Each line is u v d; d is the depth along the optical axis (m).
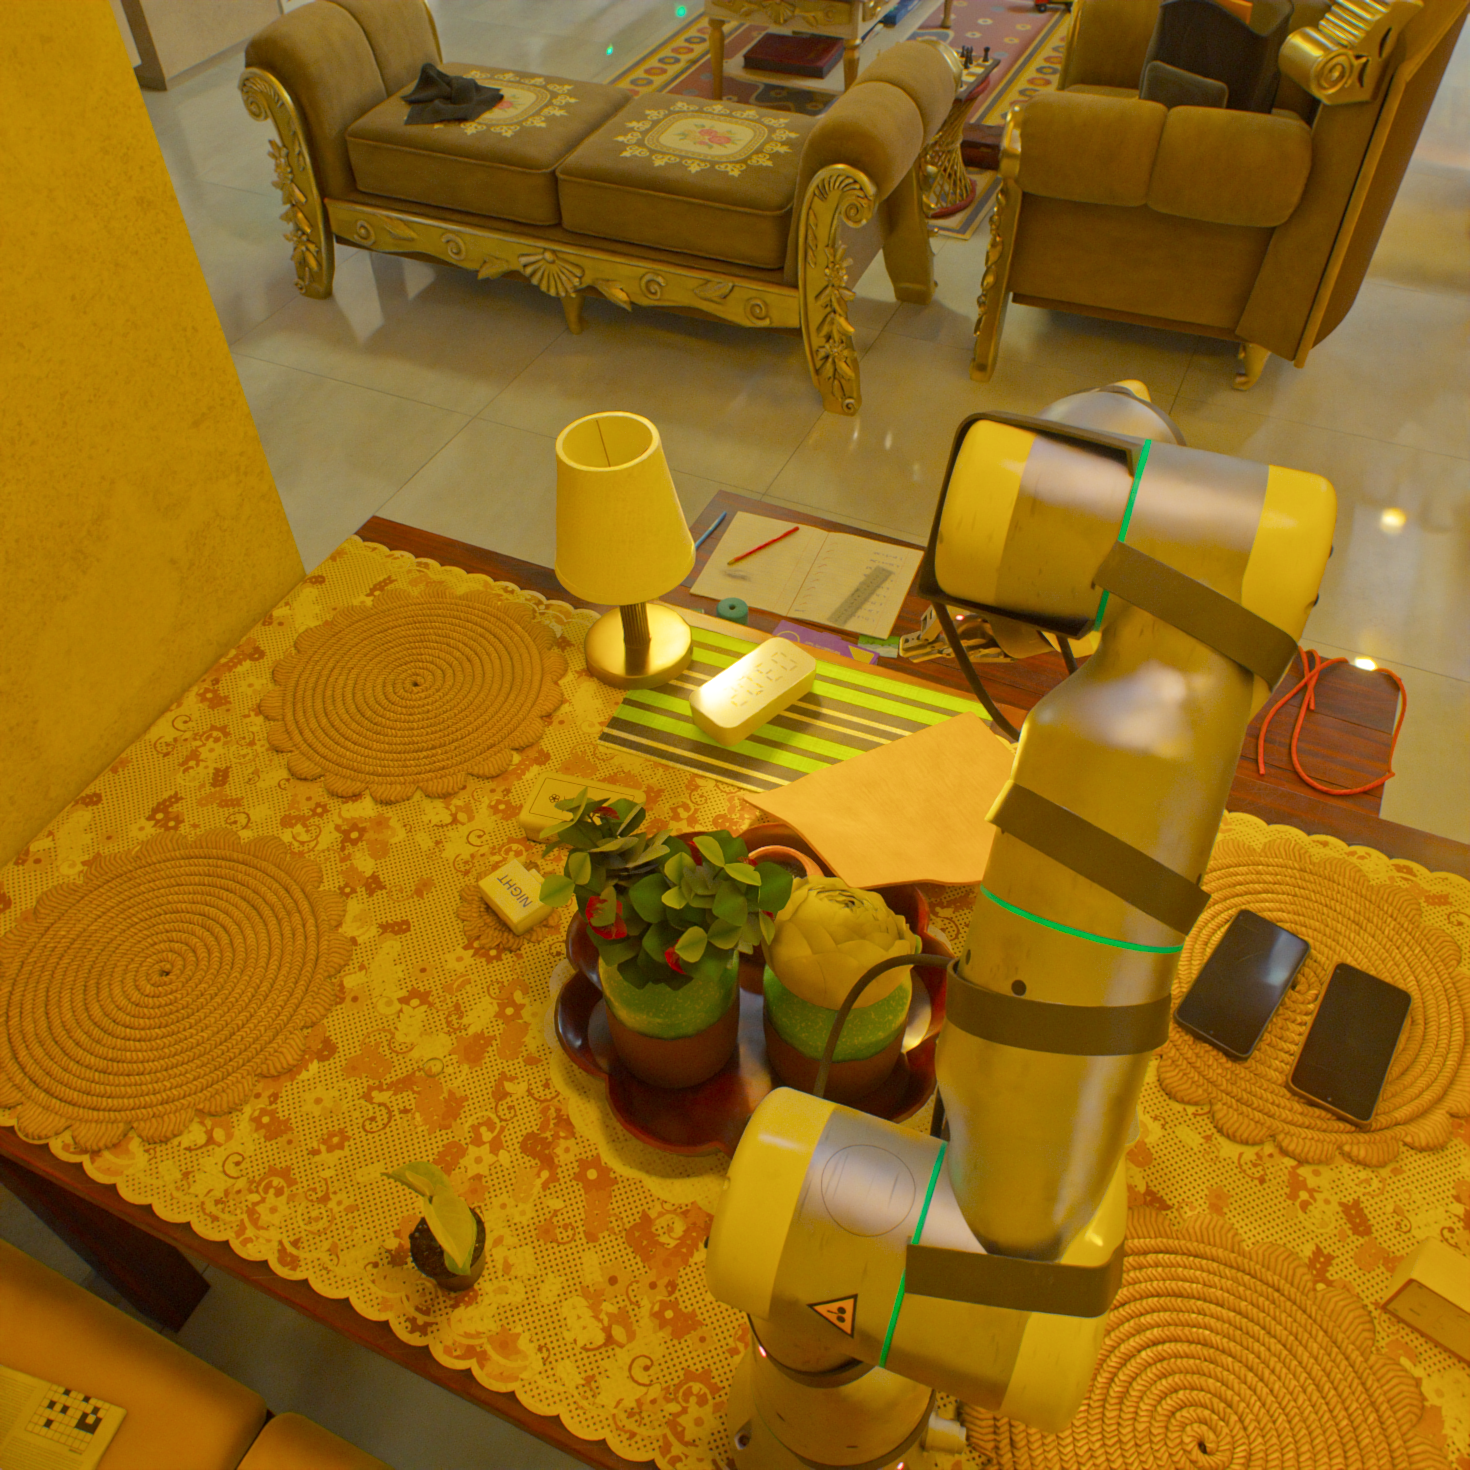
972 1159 0.633
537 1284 1.030
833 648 1.940
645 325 3.500
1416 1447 0.938
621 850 0.982
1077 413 0.713
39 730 1.341
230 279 3.701
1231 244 2.976
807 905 1.002
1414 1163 1.091
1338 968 1.202
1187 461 0.610
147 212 1.270
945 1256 0.620
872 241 3.322
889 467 3.044
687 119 3.237
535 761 1.413
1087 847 0.593
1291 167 2.680
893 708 1.459
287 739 1.432
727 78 4.669
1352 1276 1.028
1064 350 3.389
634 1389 0.976
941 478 3.012
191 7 4.605
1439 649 2.600
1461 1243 1.044
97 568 1.347
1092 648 1.138
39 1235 1.579
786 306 3.066
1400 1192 1.074
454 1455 1.622
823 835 1.260
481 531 2.895
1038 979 0.607
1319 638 2.626
